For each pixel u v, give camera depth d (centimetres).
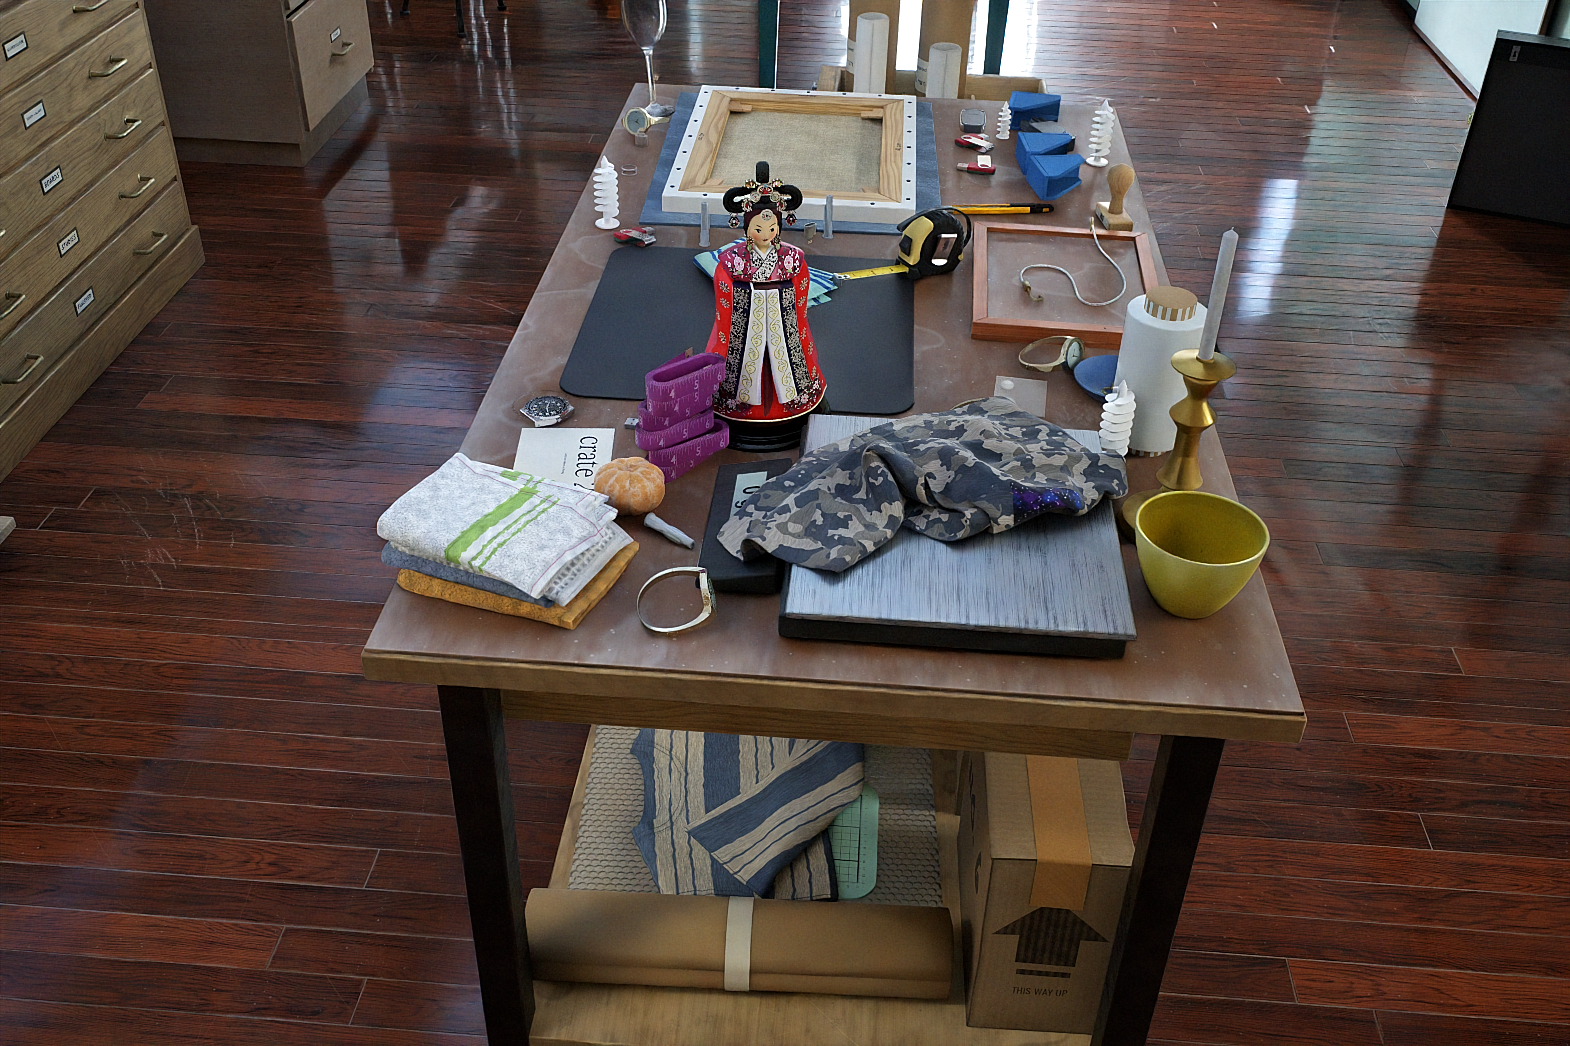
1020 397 144.0
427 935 183.7
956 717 110.1
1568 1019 177.8
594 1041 143.3
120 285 301.1
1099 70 466.6
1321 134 424.5
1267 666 111.9
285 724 214.0
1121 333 151.6
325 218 359.2
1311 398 299.4
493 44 472.5
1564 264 355.6
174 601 236.5
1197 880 194.2
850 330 154.2
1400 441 286.5
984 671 110.6
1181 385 130.4
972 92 242.6
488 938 134.8
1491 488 273.6
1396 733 218.4
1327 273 348.0
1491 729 219.6
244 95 373.5
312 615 234.5
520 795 203.6
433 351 306.1
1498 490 273.1
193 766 206.6
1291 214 376.3
